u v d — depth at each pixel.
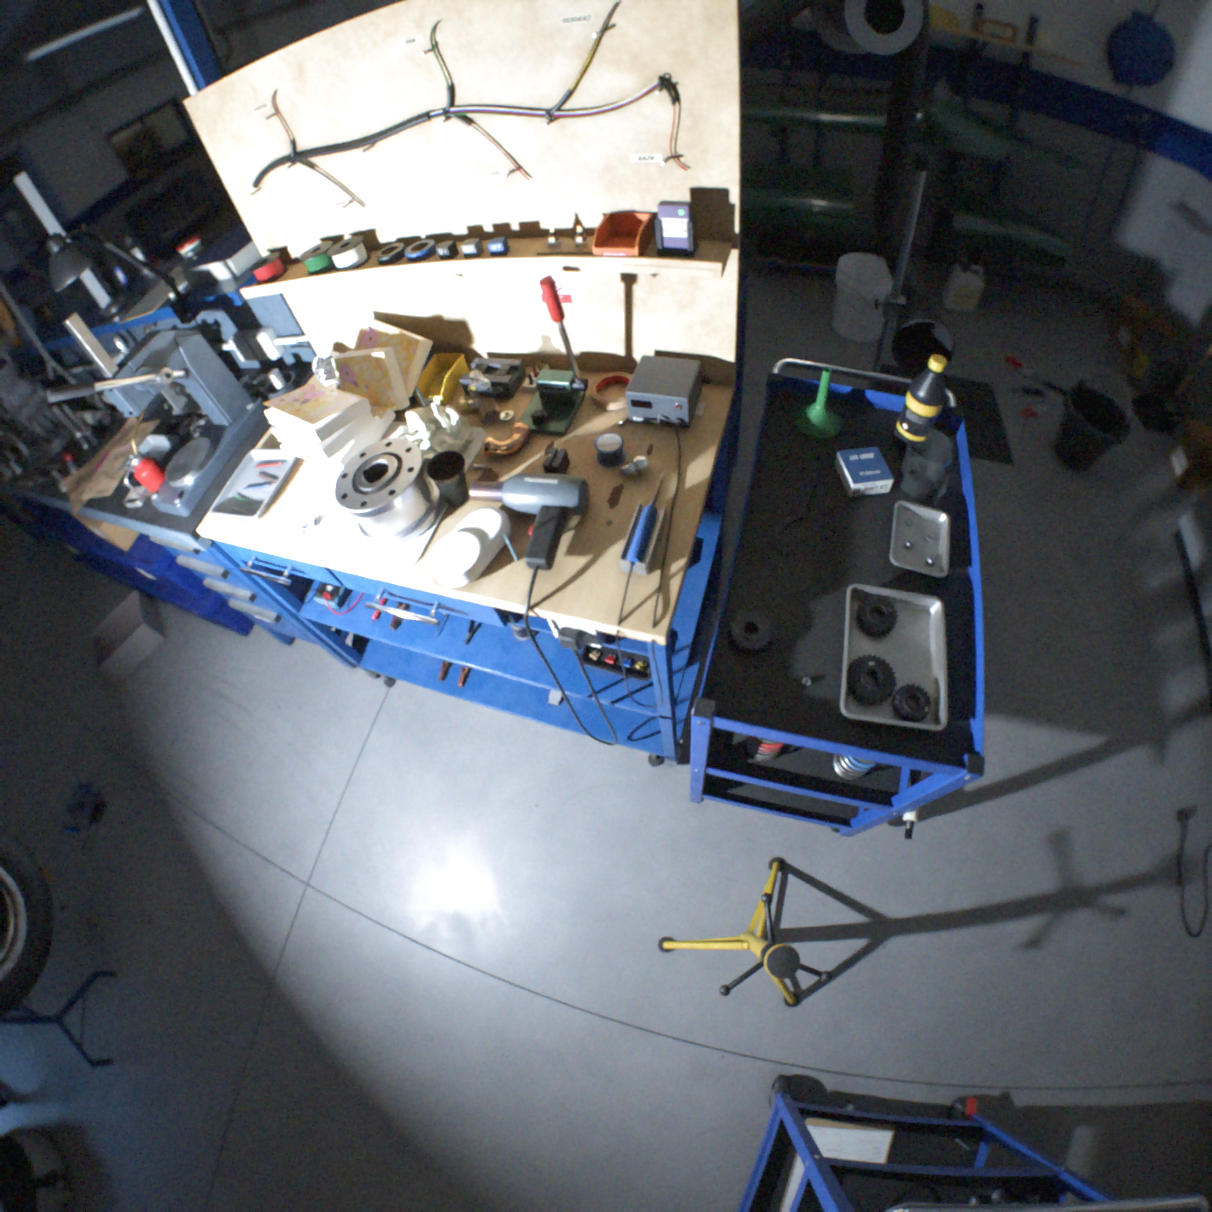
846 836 1.295
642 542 0.837
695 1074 1.135
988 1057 1.018
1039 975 1.101
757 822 1.464
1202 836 1.154
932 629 0.824
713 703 0.776
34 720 1.924
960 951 1.189
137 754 1.774
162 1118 1.044
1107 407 1.805
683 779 1.553
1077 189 2.080
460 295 1.029
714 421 1.005
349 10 6.077
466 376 1.102
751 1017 1.197
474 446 1.043
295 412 0.925
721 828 1.468
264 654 1.944
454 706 1.751
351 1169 1.015
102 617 2.192
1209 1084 0.756
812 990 1.211
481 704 1.584
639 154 0.699
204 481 1.168
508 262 0.820
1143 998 0.972
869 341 2.466
